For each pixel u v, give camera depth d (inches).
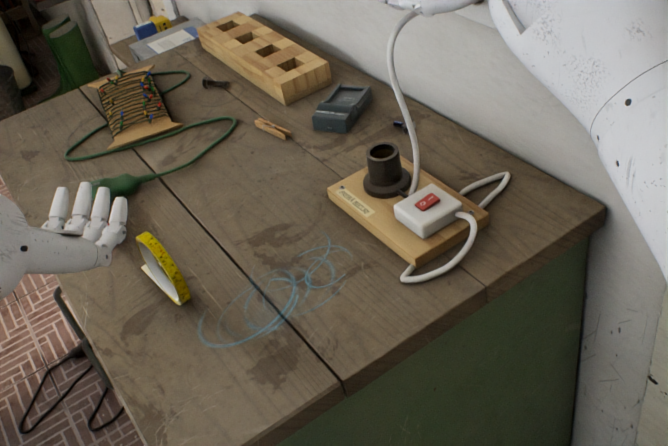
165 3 73.07
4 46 123.86
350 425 30.03
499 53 33.20
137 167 40.62
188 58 50.55
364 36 43.01
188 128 42.92
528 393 38.50
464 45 35.15
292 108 42.84
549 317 35.56
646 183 13.65
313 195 35.90
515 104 34.05
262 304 30.59
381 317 28.91
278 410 26.25
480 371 34.22
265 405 26.52
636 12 14.36
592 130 15.31
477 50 34.48
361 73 44.75
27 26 154.81
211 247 34.08
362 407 29.88
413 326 28.27
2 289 17.92
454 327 30.93
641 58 14.17
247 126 42.09
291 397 26.60
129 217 37.04
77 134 44.73
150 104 44.37
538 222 31.68
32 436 70.55
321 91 43.84
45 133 45.52
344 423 29.69
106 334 30.74
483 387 35.20
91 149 43.02
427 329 28.36
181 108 45.10
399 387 30.77
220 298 31.29
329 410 28.61
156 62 50.92
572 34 15.36
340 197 34.25
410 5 25.59
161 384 28.11
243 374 27.82
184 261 33.61
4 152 44.50
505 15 16.77
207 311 30.81
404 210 31.38
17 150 44.42
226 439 25.66
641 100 13.91
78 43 114.51
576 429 44.79
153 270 31.99
